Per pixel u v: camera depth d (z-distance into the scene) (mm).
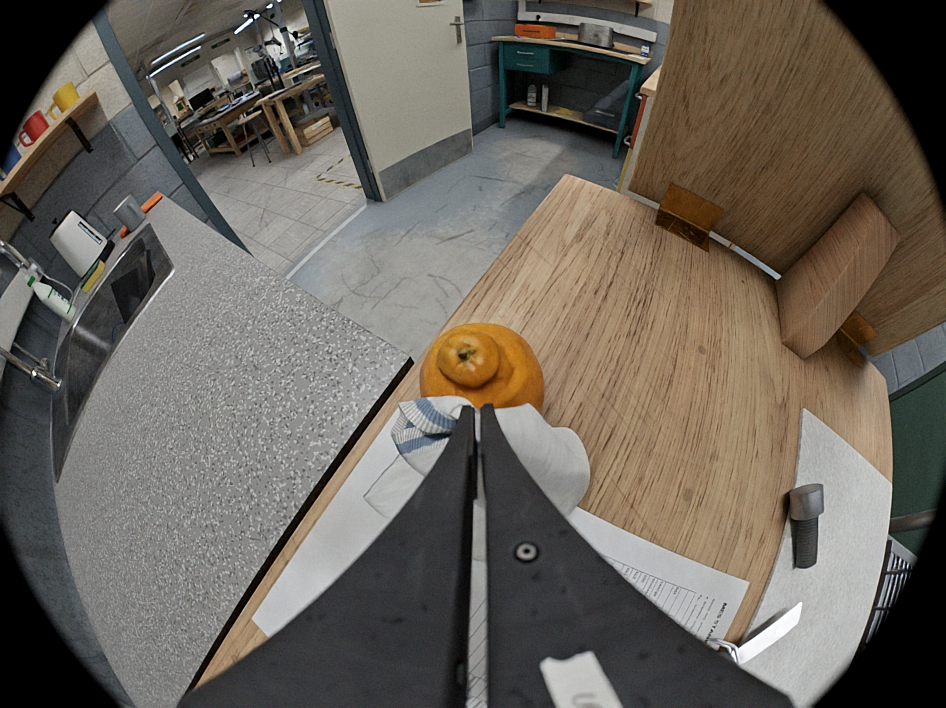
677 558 127
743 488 139
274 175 2356
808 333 157
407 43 1060
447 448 79
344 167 2164
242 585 131
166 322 260
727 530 128
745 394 172
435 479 65
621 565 132
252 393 204
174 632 95
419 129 1565
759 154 145
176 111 4731
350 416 191
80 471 159
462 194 1765
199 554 138
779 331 193
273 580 135
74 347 308
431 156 1791
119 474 165
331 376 207
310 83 2082
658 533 138
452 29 1133
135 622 85
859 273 97
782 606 81
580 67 1800
